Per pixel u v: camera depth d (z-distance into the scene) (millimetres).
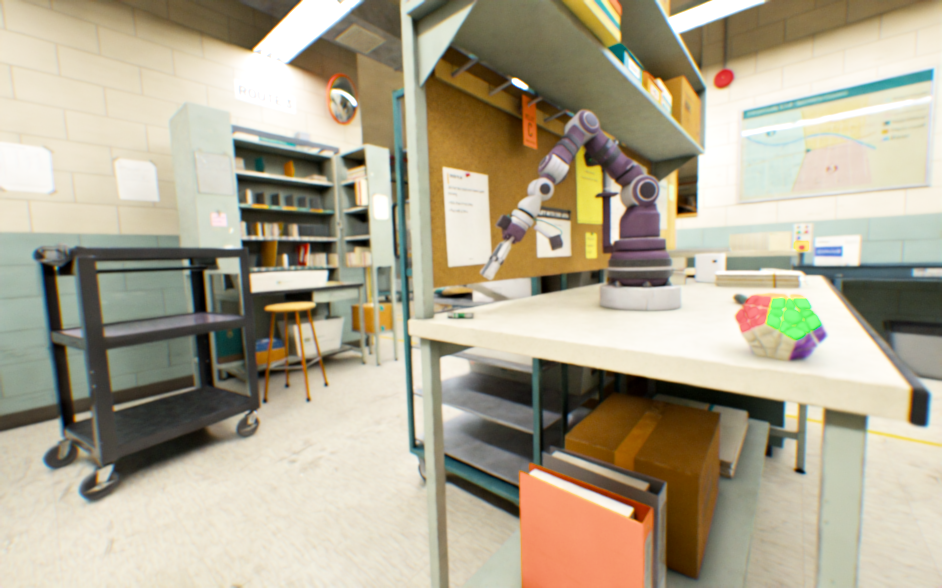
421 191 735
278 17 3189
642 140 1519
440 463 783
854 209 3176
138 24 2683
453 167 815
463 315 747
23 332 2329
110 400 1596
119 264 2649
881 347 456
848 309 737
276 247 3127
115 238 2629
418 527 1364
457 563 1198
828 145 3244
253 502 1533
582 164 1294
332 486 1626
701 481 884
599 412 1220
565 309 837
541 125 1062
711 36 3713
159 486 1664
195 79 2944
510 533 1321
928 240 2929
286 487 1629
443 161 792
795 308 403
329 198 3662
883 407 337
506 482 1369
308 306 2665
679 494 895
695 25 3059
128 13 2641
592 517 735
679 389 1971
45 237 2384
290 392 2809
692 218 3954
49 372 2416
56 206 2415
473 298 1408
